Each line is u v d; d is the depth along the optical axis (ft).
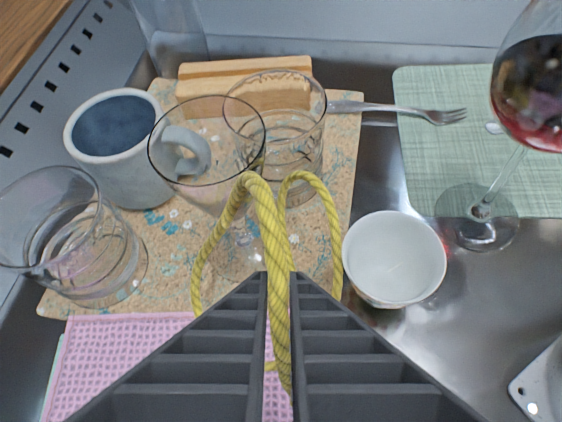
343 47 1.591
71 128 1.078
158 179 1.131
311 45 1.613
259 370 0.274
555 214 1.129
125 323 1.037
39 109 1.365
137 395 0.254
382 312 1.028
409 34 1.561
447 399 0.253
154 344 1.007
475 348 0.965
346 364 0.288
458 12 1.502
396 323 1.010
